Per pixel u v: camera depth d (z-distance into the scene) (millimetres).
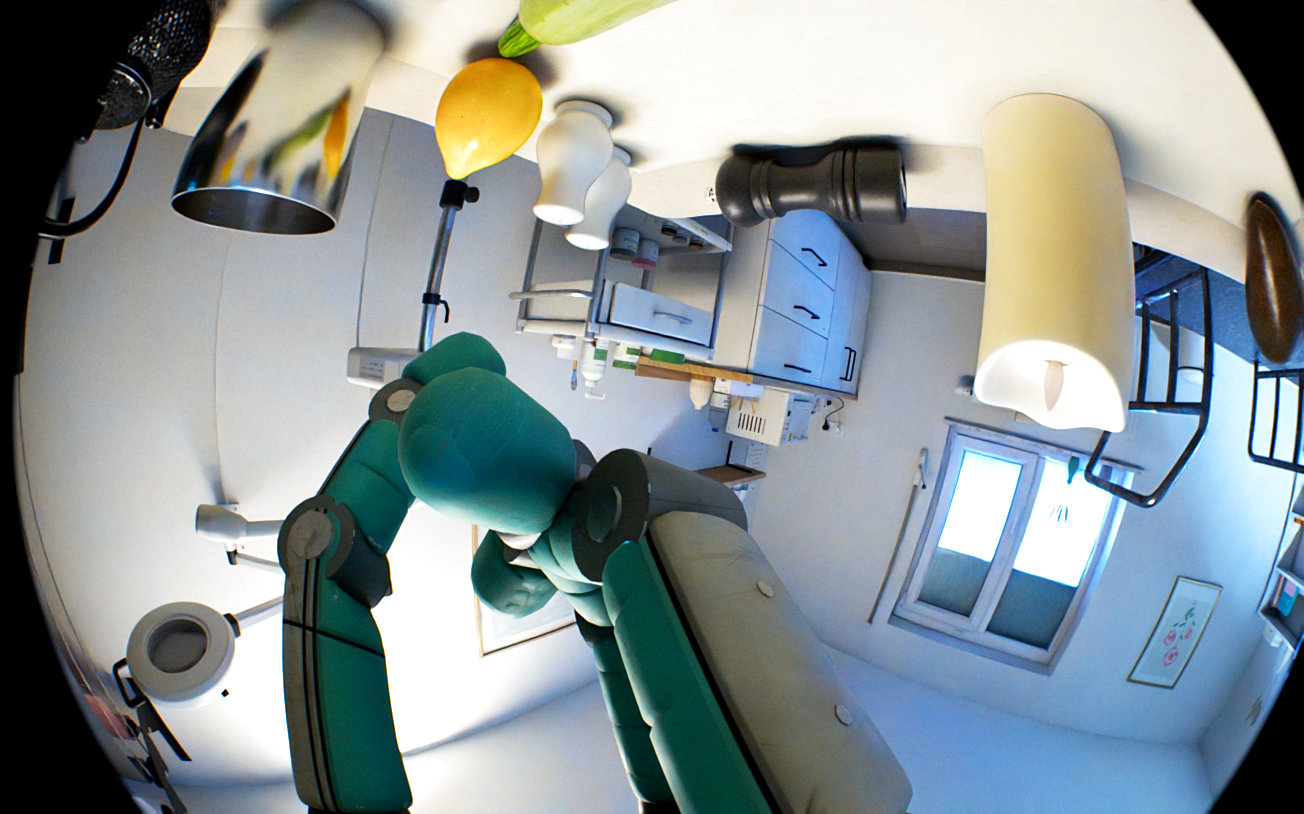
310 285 669
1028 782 886
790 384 1465
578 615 76
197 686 153
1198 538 772
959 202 216
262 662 601
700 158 258
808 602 2432
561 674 1596
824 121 180
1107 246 84
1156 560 985
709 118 203
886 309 2132
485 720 1289
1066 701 1206
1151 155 64
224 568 542
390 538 61
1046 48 60
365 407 851
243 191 110
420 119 206
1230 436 637
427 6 93
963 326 1840
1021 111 97
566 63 156
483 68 133
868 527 2204
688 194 334
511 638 1338
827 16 100
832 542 2349
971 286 1791
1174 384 476
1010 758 1099
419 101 179
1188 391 891
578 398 1397
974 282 1772
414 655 1034
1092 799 529
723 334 1322
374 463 61
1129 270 83
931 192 219
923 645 1910
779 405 1817
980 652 1702
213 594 502
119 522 253
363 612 50
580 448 68
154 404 366
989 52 81
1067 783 740
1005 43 72
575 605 71
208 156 54
